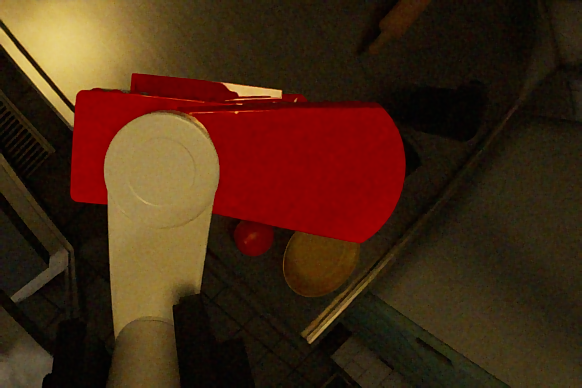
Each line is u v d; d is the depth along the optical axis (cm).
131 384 8.1
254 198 13.1
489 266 69.5
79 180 12.5
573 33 65.1
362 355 178.7
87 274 138.9
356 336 175.2
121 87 52.1
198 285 11.0
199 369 7.9
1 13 42.6
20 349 57.3
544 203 71.1
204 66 56.5
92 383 8.3
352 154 13.6
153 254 10.7
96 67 50.0
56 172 126.6
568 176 71.5
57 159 125.9
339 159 13.5
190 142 10.0
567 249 62.0
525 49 74.8
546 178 74.6
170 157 10.0
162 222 10.3
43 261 107.6
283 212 13.5
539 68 75.3
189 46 54.9
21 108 116.8
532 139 83.7
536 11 66.0
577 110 77.1
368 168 13.8
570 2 60.9
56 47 47.0
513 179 79.7
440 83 77.0
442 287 72.4
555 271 60.8
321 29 63.2
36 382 59.5
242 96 24.5
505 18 73.2
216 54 56.9
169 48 53.7
